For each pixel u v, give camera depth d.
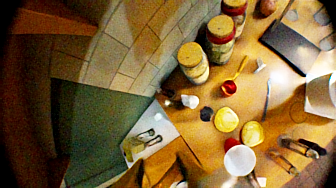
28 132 0.084
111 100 0.281
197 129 0.317
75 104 0.188
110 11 0.116
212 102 0.302
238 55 0.267
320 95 0.095
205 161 0.284
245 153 0.181
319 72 0.113
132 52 0.210
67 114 0.183
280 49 0.180
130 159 0.508
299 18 0.139
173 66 0.368
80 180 0.627
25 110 0.076
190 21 0.244
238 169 0.163
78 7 0.080
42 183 0.109
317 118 0.112
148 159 0.434
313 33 0.116
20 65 0.052
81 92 0.183
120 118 0.390
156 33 0.213
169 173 0.228
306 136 0.125
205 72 0.250
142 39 0.202
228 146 0.202
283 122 0.172
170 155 0.374
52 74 0.106
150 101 0.467
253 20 0.236
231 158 0.211
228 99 0.275
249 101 0.238
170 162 0.369
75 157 0.329
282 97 0.181
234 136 0.249
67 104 0.169
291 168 0.096
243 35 0.258
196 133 0.317
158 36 0.223
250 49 0.244
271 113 0.196
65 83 0.140
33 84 0.087
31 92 0.089
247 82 0.246
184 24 0.241
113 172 1.018
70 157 0.299
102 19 0.117
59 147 0.217
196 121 0.323
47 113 0.135
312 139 0.113
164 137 0.416
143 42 0.210
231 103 0.268
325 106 0.085
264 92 0.214
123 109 0.361
